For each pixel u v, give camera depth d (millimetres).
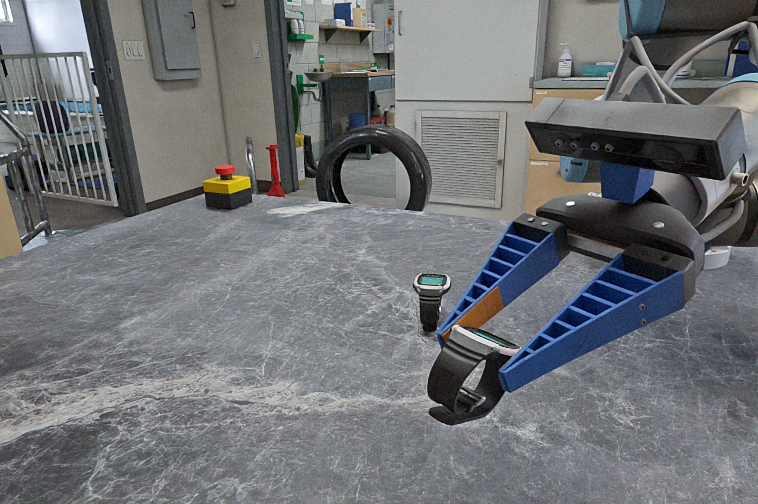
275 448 400
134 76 3510
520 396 454
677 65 474
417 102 3317
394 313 608
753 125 360
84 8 3270
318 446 401
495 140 3177
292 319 600
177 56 3665
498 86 3062
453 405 267
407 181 3530
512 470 373
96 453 400
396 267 742
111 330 585
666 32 493
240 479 371
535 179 2839
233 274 732
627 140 299
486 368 335
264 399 459
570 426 416
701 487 355
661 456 383
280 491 360
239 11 3929
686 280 285
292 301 645
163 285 701
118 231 934
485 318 328
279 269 745
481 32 3003
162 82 3723
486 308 326
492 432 412
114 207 4032
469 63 3089
